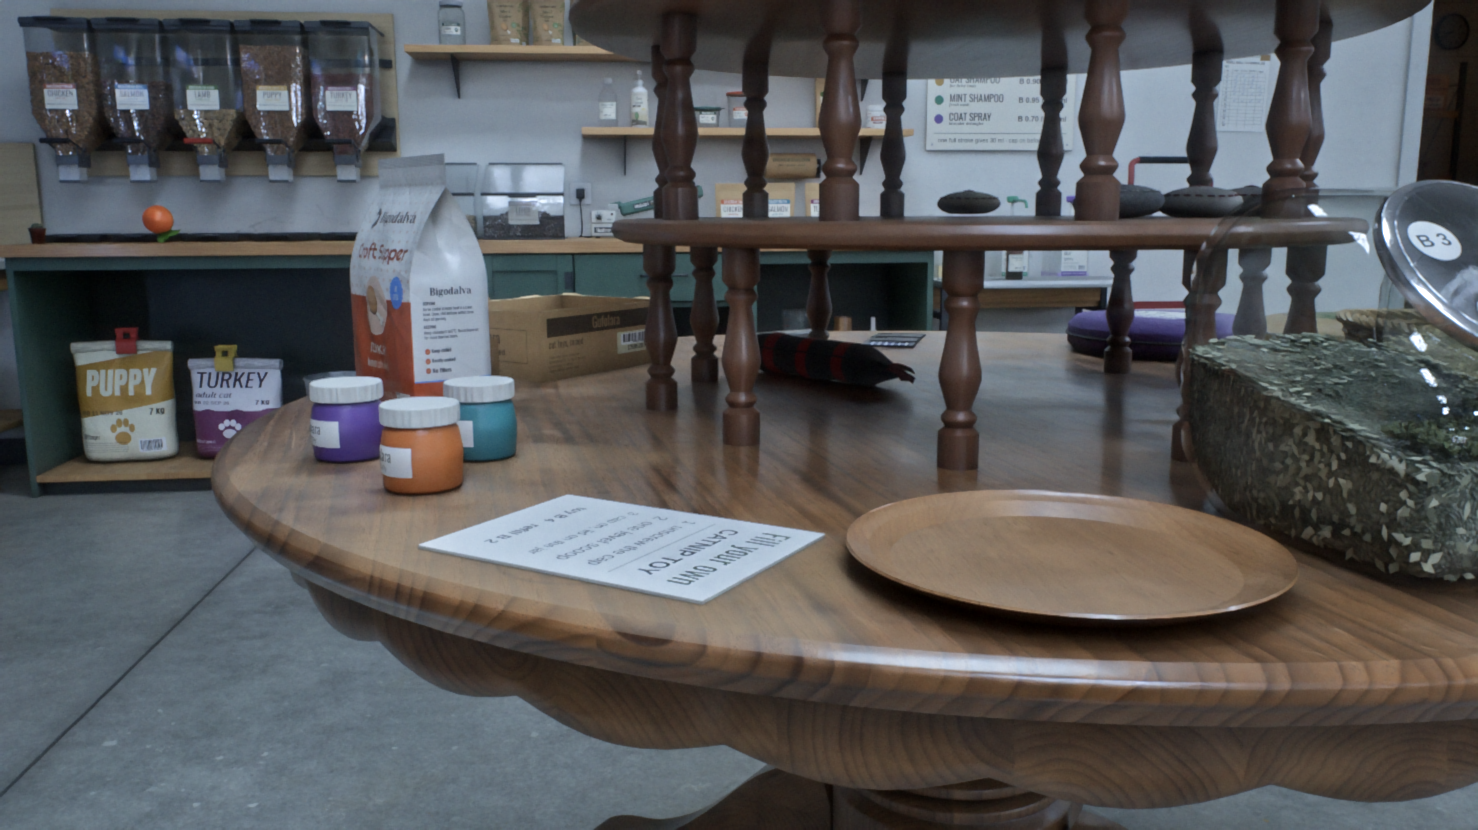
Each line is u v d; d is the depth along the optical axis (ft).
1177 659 1.767
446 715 7.350
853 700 1.838
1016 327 15.961
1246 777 1.930
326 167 14.491
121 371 13.539
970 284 2.958
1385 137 16.097
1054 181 4.873
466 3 14.412
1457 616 1.947
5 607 9.386
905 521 2.423
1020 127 15.431
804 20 3.565
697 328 4.576
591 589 2.102
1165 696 1.725
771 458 3.199
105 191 14.310
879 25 3.669
